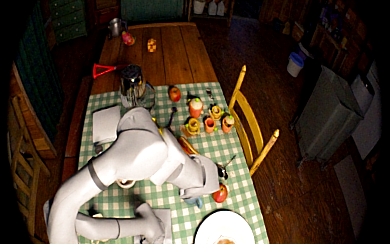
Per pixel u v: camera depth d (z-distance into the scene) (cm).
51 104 135.7
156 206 67.5
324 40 340.2
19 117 81.3
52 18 206.0
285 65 293.9
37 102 108.8
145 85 80.1
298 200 154.4
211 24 329.2
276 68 280.3
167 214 65.7
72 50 241.8
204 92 106.2
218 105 102.1
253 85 241.5
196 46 133.5
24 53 78.6
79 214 26.9
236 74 248.7
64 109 174.8
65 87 194.2
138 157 22.1
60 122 164.1
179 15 292.4
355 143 208.7
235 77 244.5
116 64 111.3
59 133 156.3
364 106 160.4
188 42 135.3
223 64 257.2
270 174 168.7
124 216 62.7
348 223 135.9
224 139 89.9
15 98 74.9
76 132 112.0
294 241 130.2
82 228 26.5
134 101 77.8
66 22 226.4
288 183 164.7
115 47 122.4
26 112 91.7
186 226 64.9
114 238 35.2
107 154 22.6
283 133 201.4
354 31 229.8
